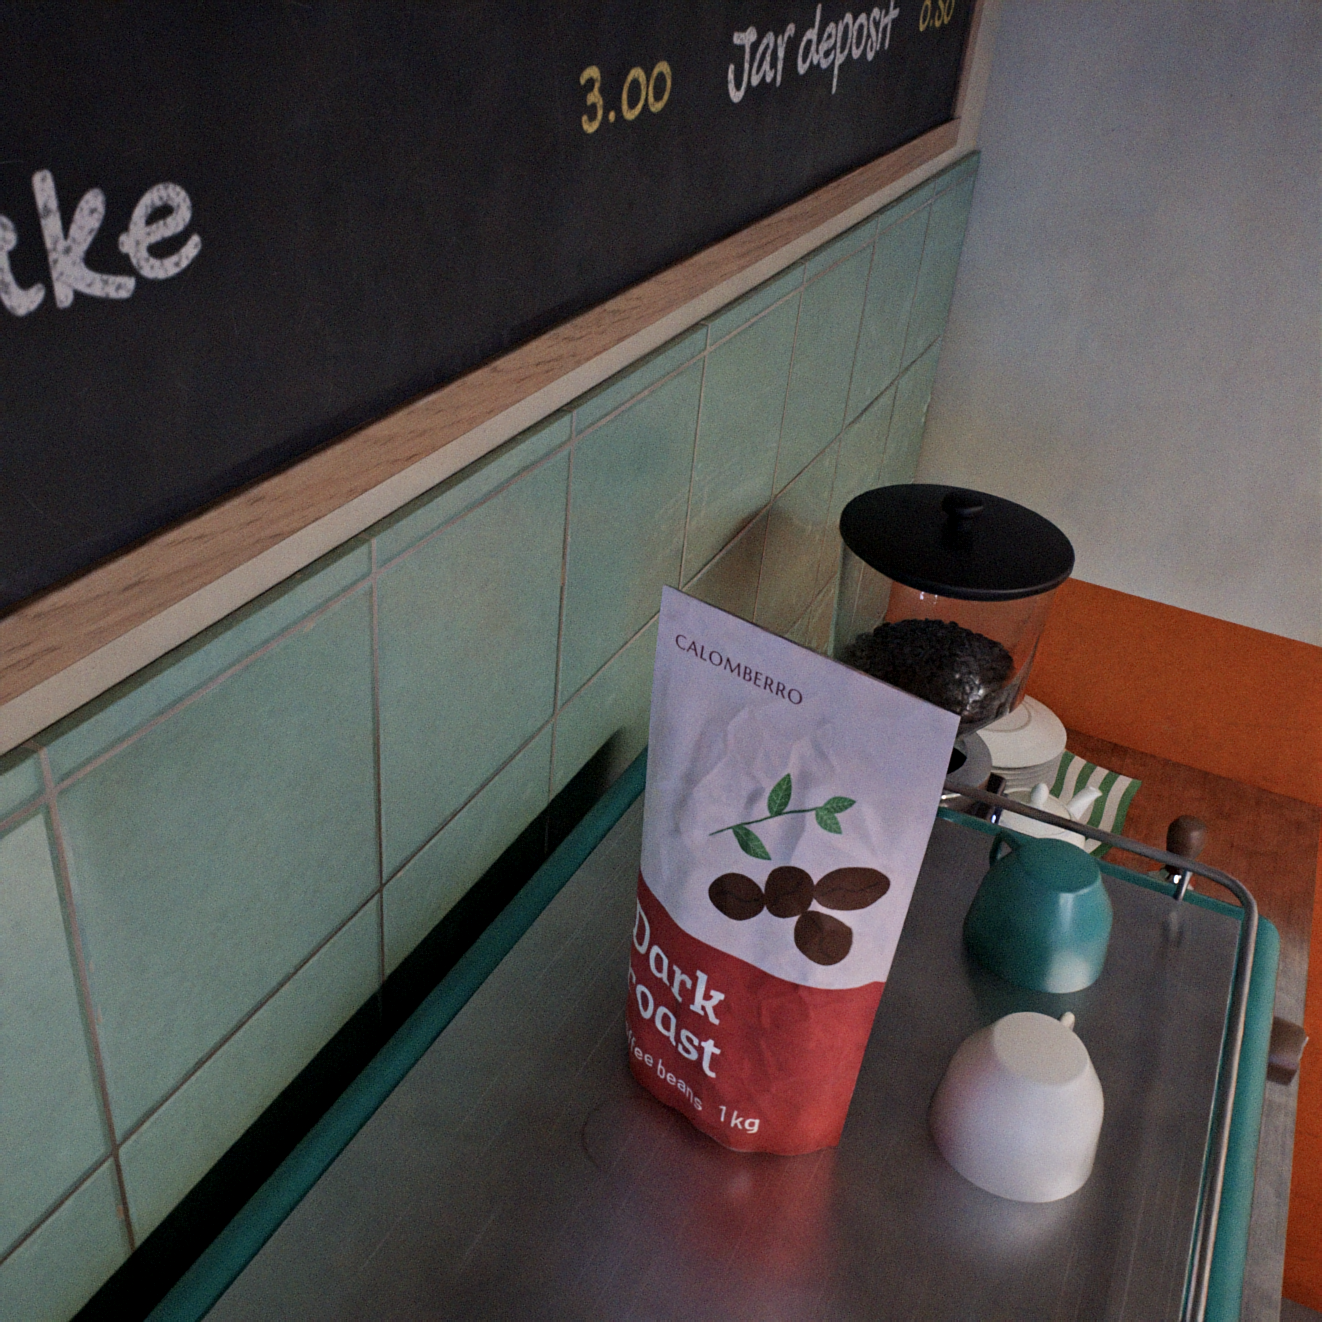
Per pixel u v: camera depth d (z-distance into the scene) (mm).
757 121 898
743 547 1201
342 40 504
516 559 795
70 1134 572
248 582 587
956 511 1040
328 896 712
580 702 956
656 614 1045
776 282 1069
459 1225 637
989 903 810
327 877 705
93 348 439
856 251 1246
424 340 614
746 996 638
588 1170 669
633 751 1093
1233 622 1724
